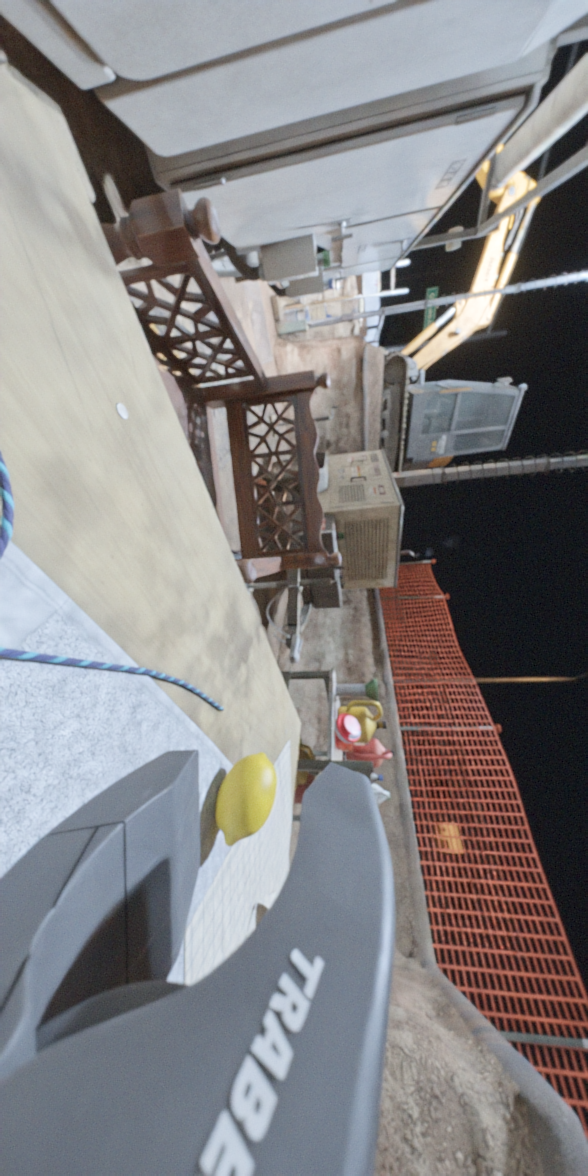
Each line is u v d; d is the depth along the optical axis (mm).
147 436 212
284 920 57
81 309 164
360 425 4952
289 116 650
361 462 3473
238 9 428
